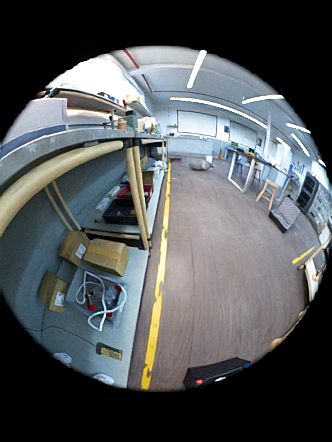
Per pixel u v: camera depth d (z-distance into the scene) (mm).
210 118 3181
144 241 616
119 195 987
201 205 1239
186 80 929
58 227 594
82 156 109
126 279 529
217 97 1438
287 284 299
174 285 596
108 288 465
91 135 106
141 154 2725
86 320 297
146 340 315
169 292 562
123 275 544
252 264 605
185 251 789
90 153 124
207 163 2236
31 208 329
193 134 4010
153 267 702
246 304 384
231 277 575
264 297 356
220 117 2960
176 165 2743
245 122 2603
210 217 1070
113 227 792
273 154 3085
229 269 626
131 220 770
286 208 825
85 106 403
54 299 267
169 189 1570
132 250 681
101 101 409
